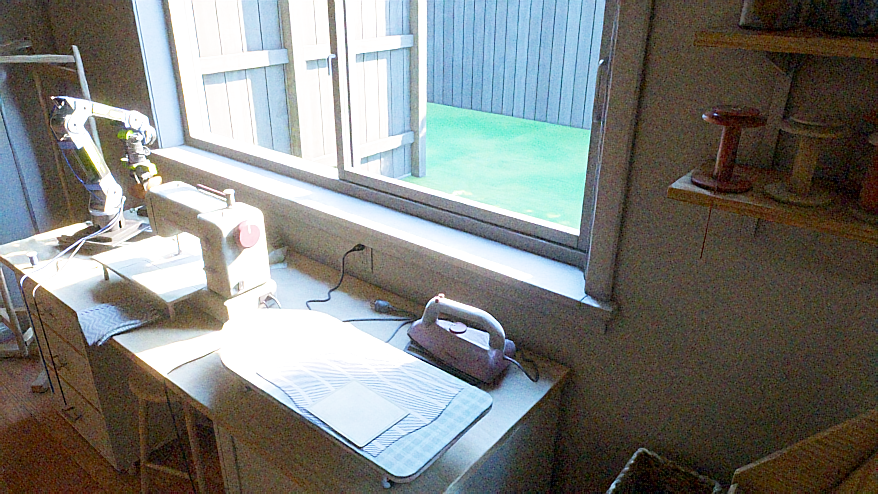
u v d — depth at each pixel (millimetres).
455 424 1140
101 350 1899
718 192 932
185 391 1358
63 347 2002
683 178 993
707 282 1188
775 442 1204
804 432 1162
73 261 1945
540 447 1466
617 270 1304
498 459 1290
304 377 1266
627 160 1199
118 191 2033
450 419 1152
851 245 1014
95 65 2540
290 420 1273
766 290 1123
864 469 928
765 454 1225
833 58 949
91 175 1991
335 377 1266
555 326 1456
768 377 1172
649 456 1223
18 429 2328
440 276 1649
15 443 2260
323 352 1348
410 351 1503
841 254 1028
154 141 2399
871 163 827
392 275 1773
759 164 1052
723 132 933
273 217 2066
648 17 1090
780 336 1133
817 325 1087
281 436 1229
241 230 1506
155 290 1615
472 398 1209
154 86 2313
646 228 1232
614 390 1407
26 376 2626
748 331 1168
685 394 1295
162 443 2167
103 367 1919
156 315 1616
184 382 1386
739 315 1169
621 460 1459
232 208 1574
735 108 925
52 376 2211
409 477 1029
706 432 1292
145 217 2287
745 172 1024
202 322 1619
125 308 1656
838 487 964
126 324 1571
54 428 2334
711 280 1182
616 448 1457
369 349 1359
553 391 1393
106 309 1651
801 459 1004
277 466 1180
